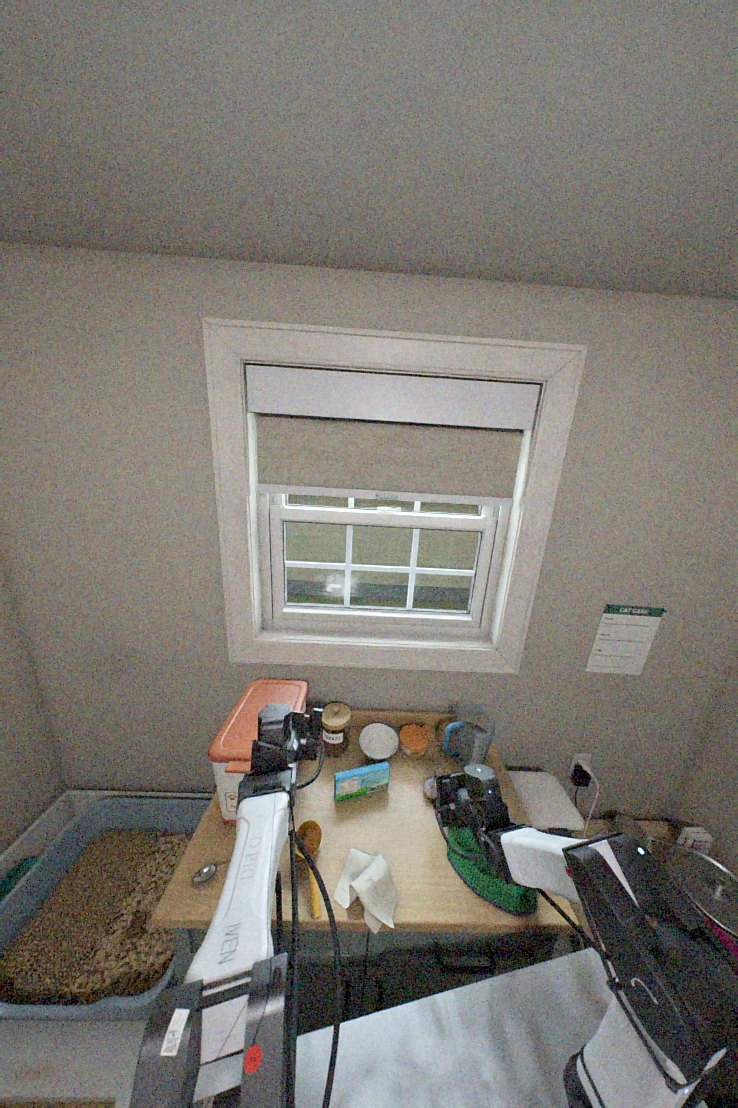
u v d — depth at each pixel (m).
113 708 0.974
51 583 0.858
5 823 0.875
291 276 0.675
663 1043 0.239
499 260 0.623
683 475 0.804
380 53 0.336
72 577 0.855
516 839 0.437
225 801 0.644
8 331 0.695
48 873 0.824
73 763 1.031
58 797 1.028
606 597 0.895
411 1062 0.400
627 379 0.740
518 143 0.414
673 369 0.736
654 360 0.730
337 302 0.689
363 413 0.756
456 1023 0.432
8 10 0.320
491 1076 0.394
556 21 0.306
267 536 0.894
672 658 0.954
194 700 0.970
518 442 0.804
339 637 0.943
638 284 0.668
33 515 0.807
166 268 0.668
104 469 0.779
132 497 0.798
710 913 0.803
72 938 0.746
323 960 0.587
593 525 0.836
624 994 0.268
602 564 0.867
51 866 0.832
